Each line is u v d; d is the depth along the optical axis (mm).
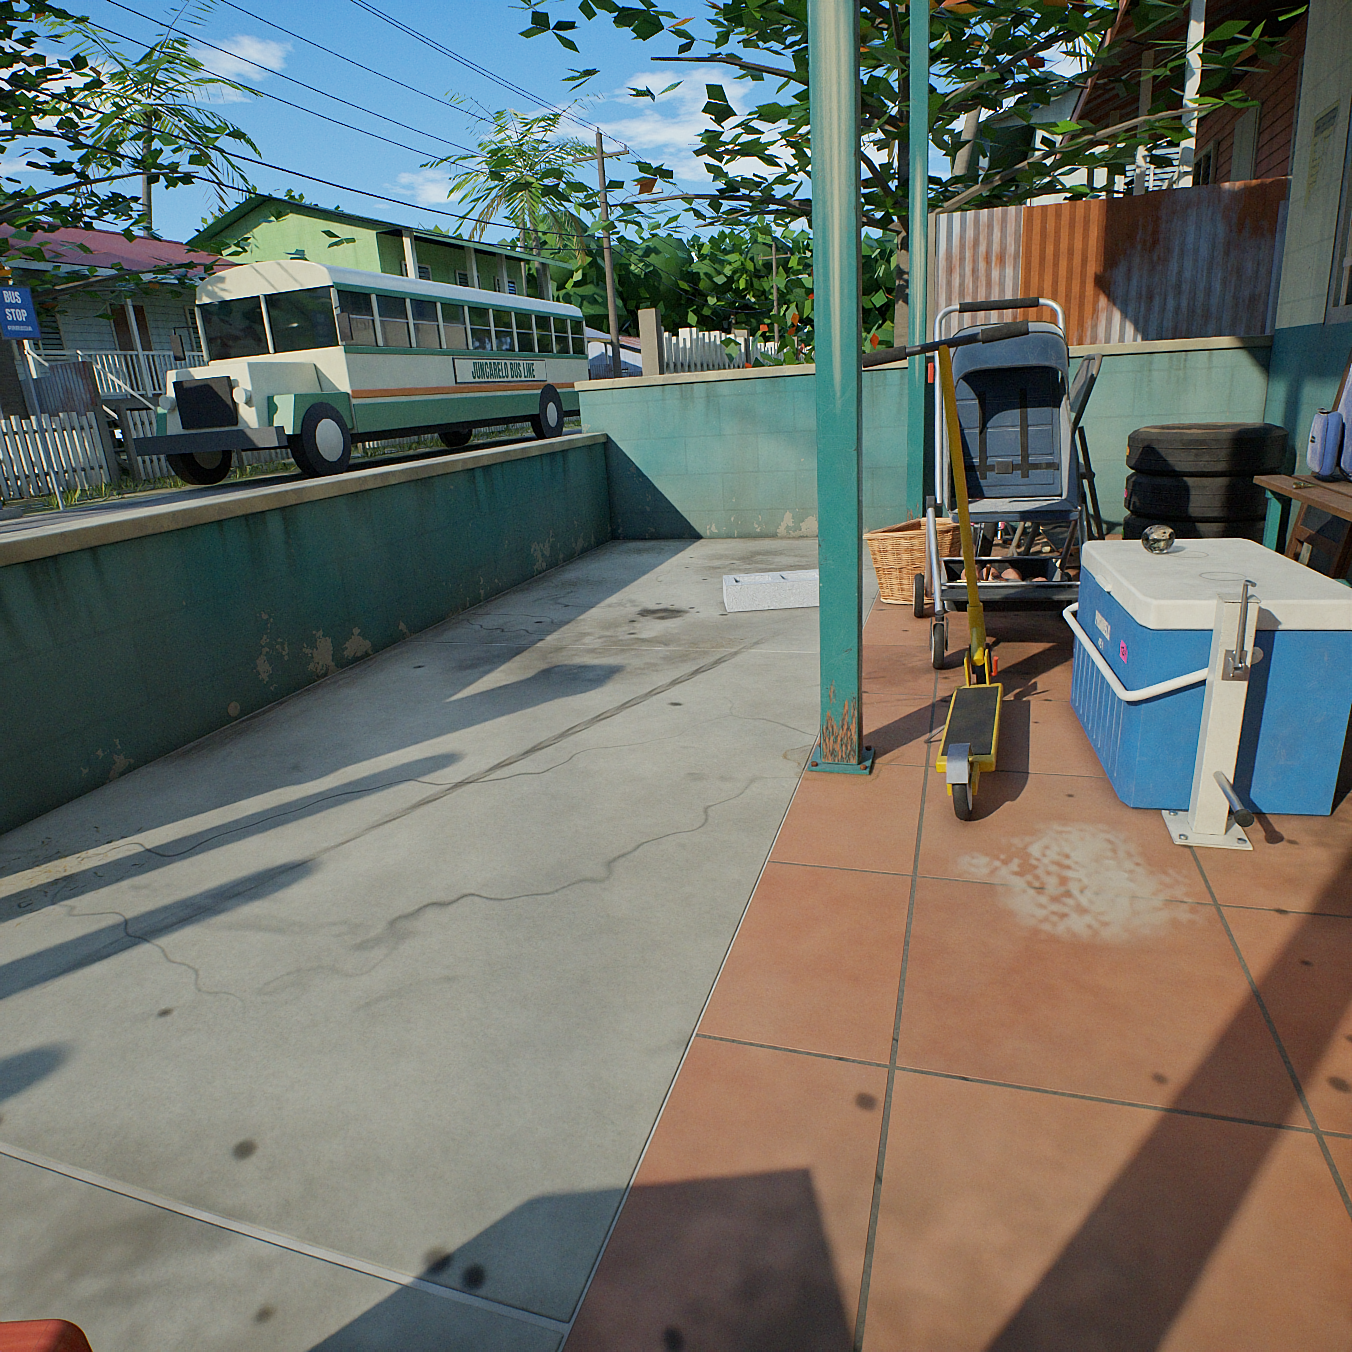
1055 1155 914
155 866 1659
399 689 2619
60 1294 828
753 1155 944
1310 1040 1036
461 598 3541
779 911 1385
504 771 1984
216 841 1744
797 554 4232
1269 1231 810
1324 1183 852
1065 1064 1035
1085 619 1970
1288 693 1482
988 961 1230
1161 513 3472
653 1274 821
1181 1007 1110
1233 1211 833
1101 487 4180
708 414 4657
